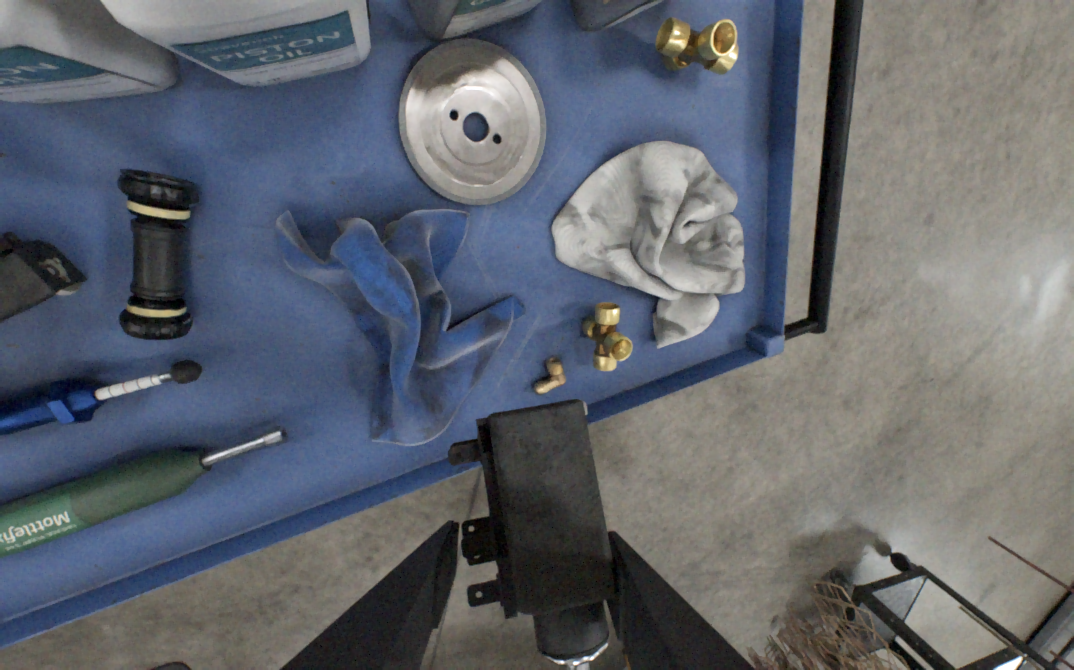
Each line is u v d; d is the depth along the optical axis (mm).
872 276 1827
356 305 397
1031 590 3984
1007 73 1638
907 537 2829
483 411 488
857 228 1702
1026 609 4150
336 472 461
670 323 489
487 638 1950
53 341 344
